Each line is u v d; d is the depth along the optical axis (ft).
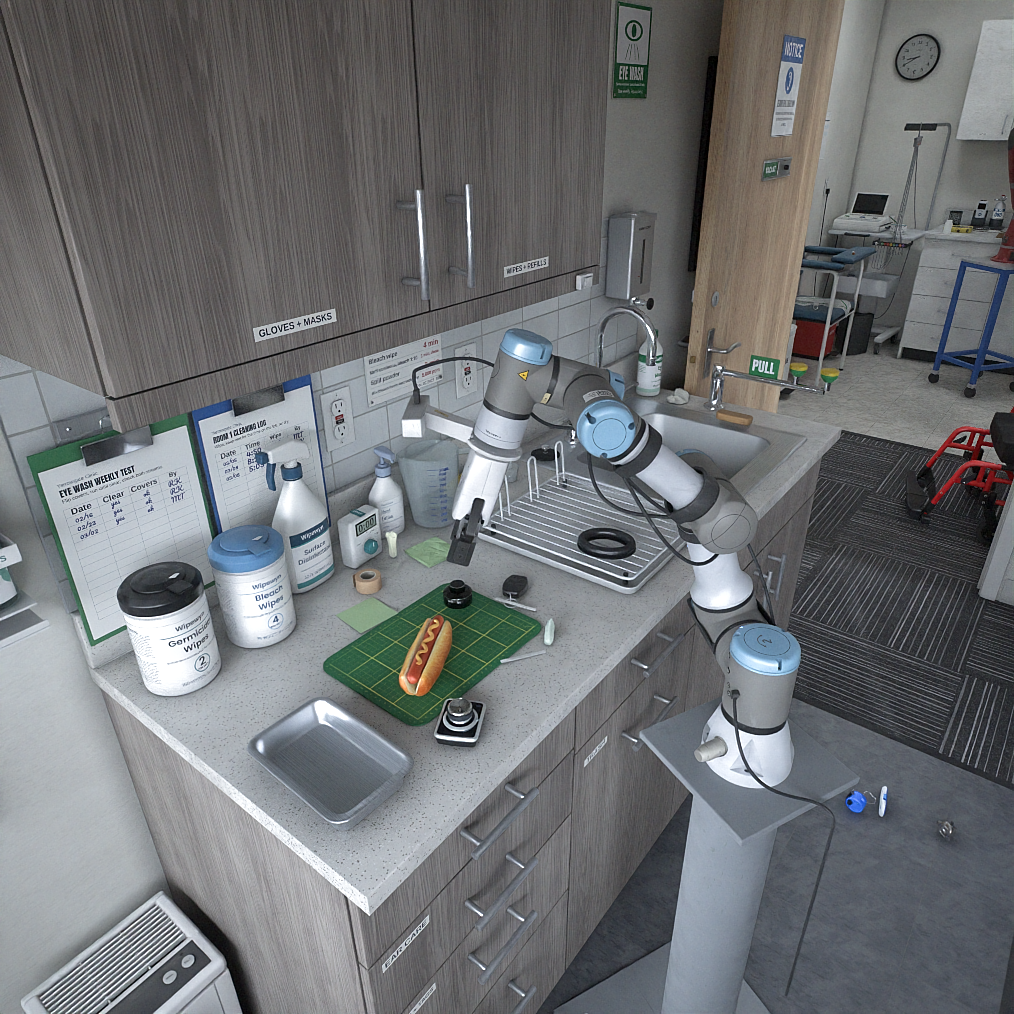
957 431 11.325
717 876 3.725
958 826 6.373
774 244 8.213
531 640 3.932
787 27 6.883
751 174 7.126
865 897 5.807
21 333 2.719
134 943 4.098
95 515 3.523
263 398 4.055
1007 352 16.782
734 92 6.326
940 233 16.749
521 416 3.025
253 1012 4.482
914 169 18.156
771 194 7.716
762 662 3.159
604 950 5.458
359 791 3.058
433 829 2.900
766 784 3.389
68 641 3.675
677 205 7.352
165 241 2.434
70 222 2.200
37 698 3.632
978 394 15.979
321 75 2.711
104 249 2.294
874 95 18.095
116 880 4.302
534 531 4.926
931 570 9.921
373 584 4.304
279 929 3.516
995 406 15.330
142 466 3.640
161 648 3.428
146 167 2.324
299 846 2.877
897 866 6.042
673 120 6.840
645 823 5.522
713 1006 4.210
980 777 6.837
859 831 6.338
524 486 5.548
